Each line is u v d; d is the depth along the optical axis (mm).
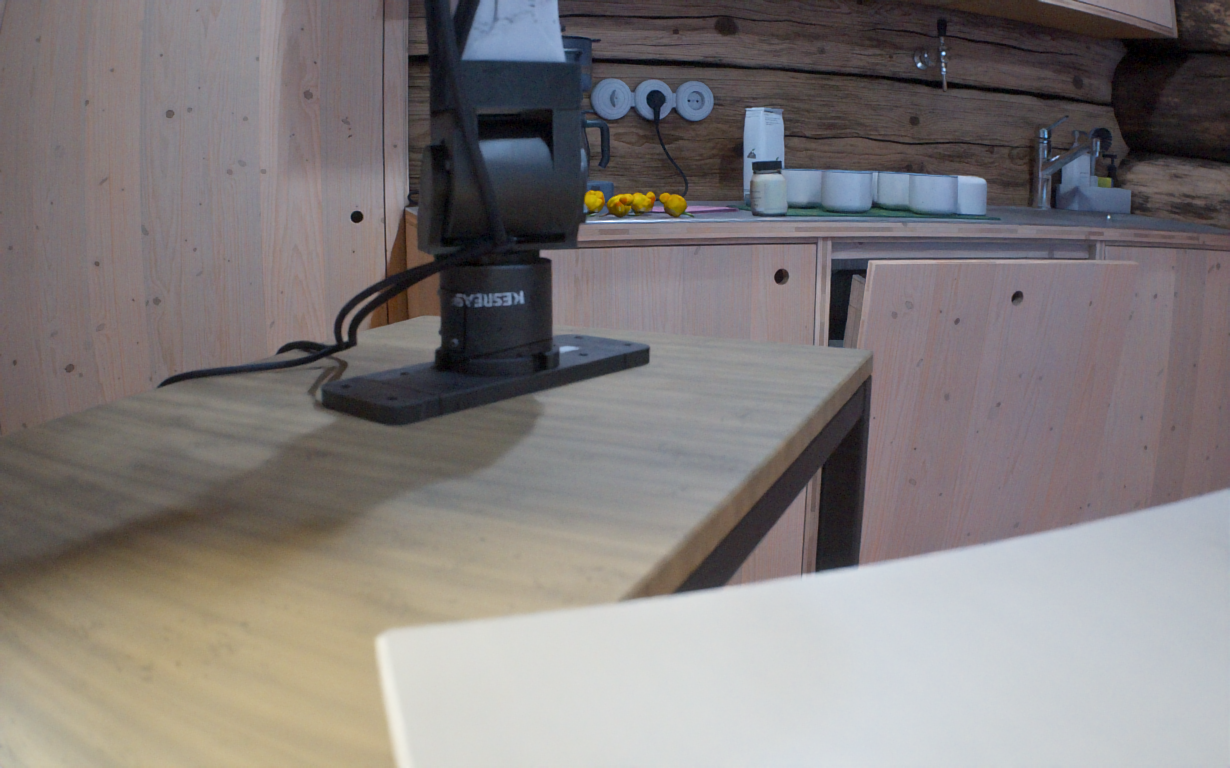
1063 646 184
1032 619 197
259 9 1745
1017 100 2328
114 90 1686
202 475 387
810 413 492
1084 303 1626
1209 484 2016
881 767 148
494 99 471
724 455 422
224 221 1815
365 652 248
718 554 369
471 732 160
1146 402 1881
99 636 243
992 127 2322
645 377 569
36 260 1703
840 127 2194
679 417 483
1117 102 2407
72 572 283
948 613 202
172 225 1784
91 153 1698
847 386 573
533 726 162
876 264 1463
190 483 376
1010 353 1612
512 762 152
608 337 693
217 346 1861
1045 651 183
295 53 1787
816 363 609
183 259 1805
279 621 263
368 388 497
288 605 273
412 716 164
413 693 172
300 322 1904
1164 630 185
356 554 313
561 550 319
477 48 470
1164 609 195
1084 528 247
